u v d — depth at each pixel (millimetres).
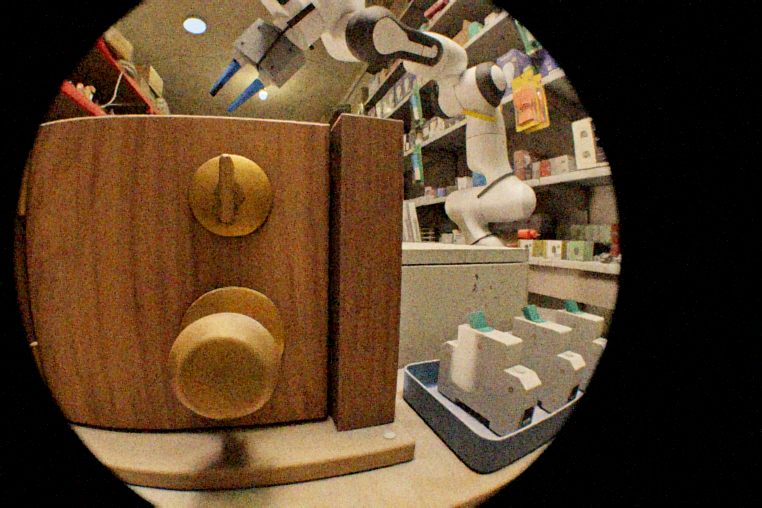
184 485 124
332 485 136
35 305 131
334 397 168
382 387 166
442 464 147
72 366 137
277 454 142
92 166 136
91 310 139
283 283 161
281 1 411
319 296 167
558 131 1198
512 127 1470
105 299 141
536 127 952
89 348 140
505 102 1141
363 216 157
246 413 115
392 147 159
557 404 169
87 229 137
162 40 3070
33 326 133
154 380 149
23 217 127
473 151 717
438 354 286
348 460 142
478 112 681
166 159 144
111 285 141
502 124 681
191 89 4421
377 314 162
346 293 157
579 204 1060
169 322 149
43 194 130
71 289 136
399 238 163
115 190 139
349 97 4586
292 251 162
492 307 298
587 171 794
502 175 666
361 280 159
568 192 1038
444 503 117
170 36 3016
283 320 161
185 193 147
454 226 1792
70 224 135
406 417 197
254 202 149
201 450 141
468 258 288
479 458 134
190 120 146
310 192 162
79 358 138
